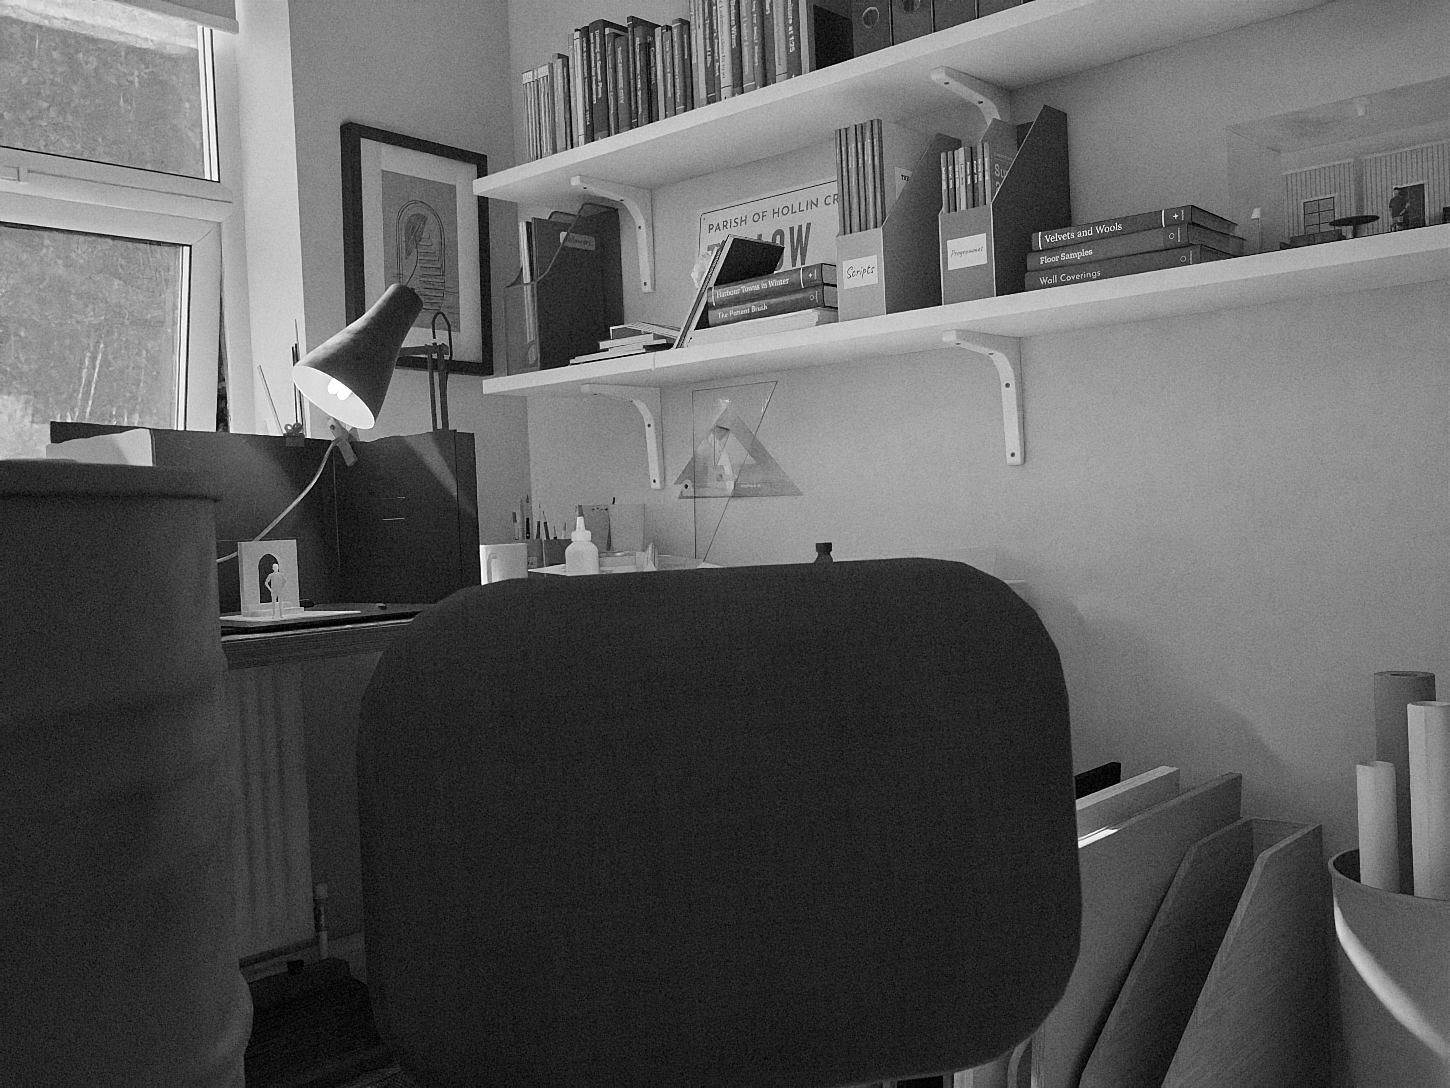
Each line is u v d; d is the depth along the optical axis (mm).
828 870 727
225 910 730
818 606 739
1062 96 2079
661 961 708
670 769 715
